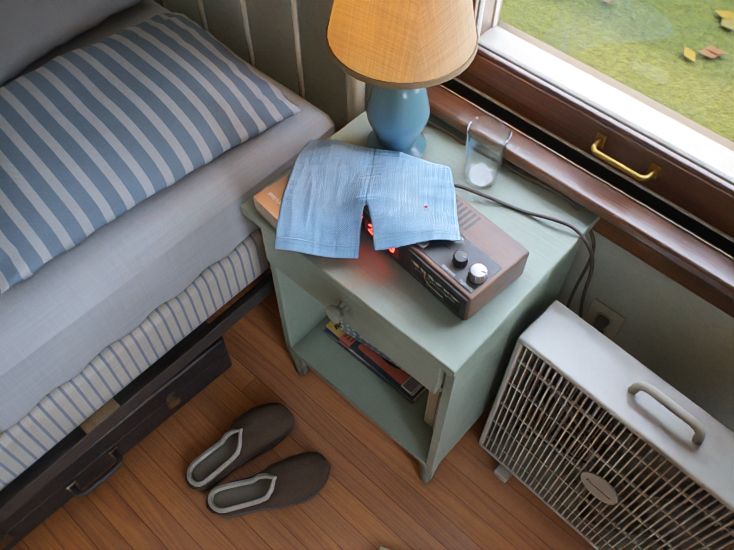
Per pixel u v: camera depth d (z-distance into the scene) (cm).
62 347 115.6
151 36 134.0
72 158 115.3
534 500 155.1
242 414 160.9
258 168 130.2
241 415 160.4
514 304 106.3
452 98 126.2
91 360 126.4
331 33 101.5
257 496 153.7
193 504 154.2
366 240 113.0
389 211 106.9
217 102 124.2
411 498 155.3
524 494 155.9
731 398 126.8
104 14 145.8
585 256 130.3
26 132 118.5
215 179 126.2
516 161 119.1
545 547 149.5
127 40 133.5
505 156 120.2
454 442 145.8
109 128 118.6
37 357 112.3
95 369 126.7
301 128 134.9
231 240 135.8
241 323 180.3
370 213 107.2
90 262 115.3
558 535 150.9
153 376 142.1
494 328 104.0
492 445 154.4
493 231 105.9
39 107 121.6
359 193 110.1
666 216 111.1
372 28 94.1
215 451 159.3
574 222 115.4
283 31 152.6
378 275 109.2
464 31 97.7
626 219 110.7
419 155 121.8
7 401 112.9
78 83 124.6
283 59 159.8
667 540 126.9
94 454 149.9
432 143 125.3
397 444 162.3
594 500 139.1
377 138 121.2
